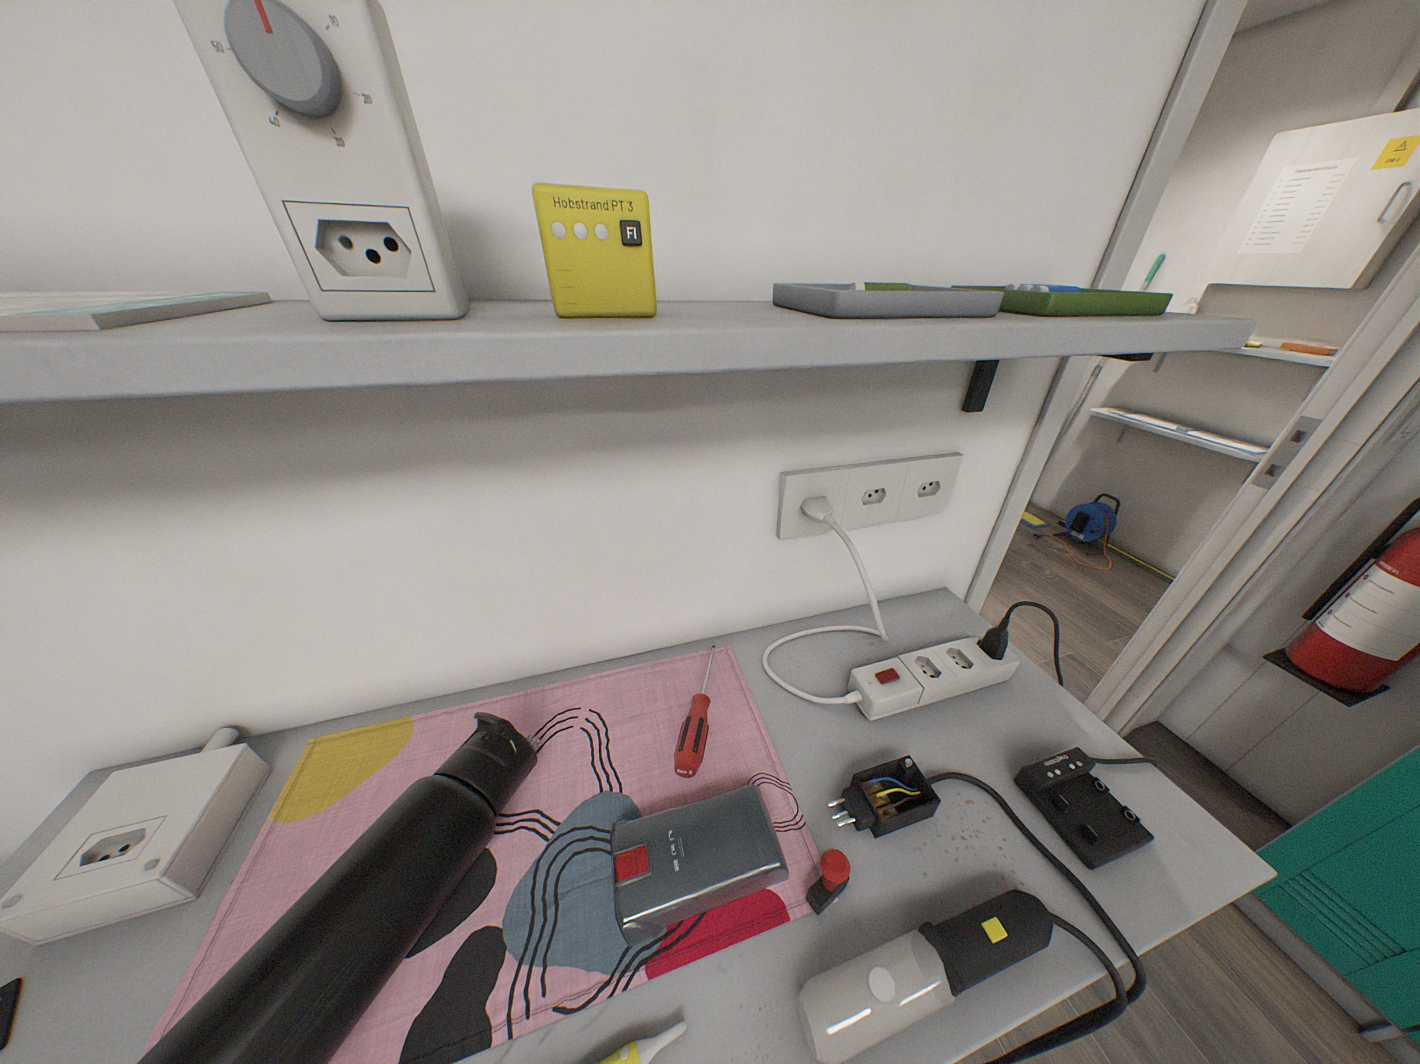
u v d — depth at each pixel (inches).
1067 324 11.82
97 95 9.72
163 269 11.37
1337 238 64.34
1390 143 59.09
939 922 14.33
